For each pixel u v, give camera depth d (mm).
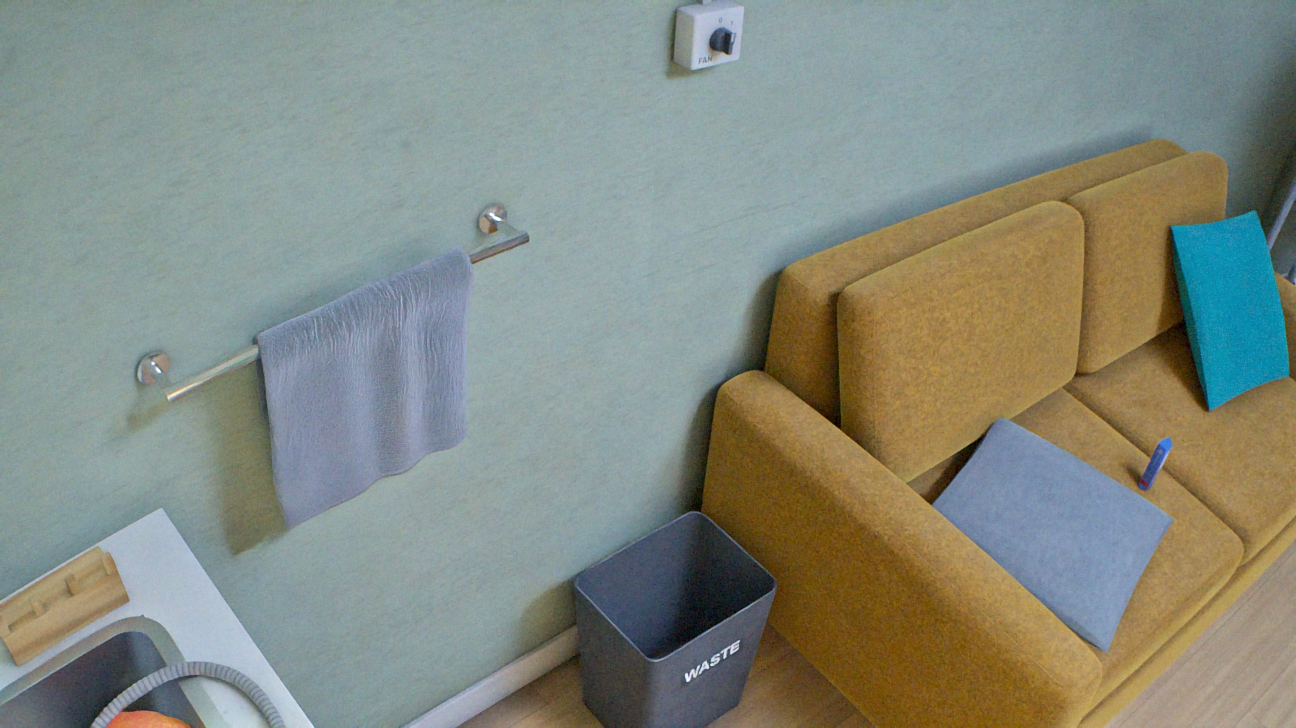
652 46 1315
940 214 1868
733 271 1761
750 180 1623
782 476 1861
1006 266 1775
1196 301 2048
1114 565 1768
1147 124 2212
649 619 2186
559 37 1223
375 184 1236
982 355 1844
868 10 1474
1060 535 1781
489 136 1283
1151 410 2136
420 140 1226
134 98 958
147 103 971
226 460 1399
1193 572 1900
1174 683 2291
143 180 1037
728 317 1840
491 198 1361
